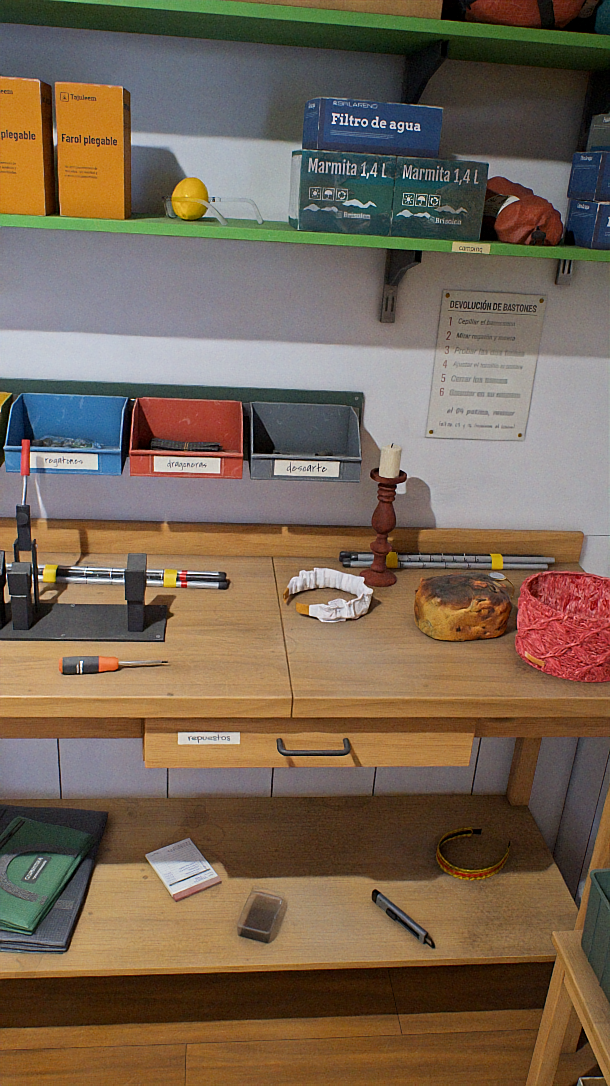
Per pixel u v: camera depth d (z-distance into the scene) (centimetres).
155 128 157.0
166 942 170.4
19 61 151.0
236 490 184.7
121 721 143.7
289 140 159.8
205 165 160.1
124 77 153.4
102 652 148.5
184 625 158.9
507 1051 184.4
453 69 157.7
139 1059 177.6
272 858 193.1
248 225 146.1
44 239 162.4
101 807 204.7
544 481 190.4
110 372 172.8
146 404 173.5
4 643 149.1
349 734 146.5
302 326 172.9
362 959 169.7
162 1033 183.3
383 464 171.3
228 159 160.0
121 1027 183.9
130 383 172.9
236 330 172.0
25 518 151.3
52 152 141.0
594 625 145.2
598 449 188.7
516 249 144.5
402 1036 186.2
